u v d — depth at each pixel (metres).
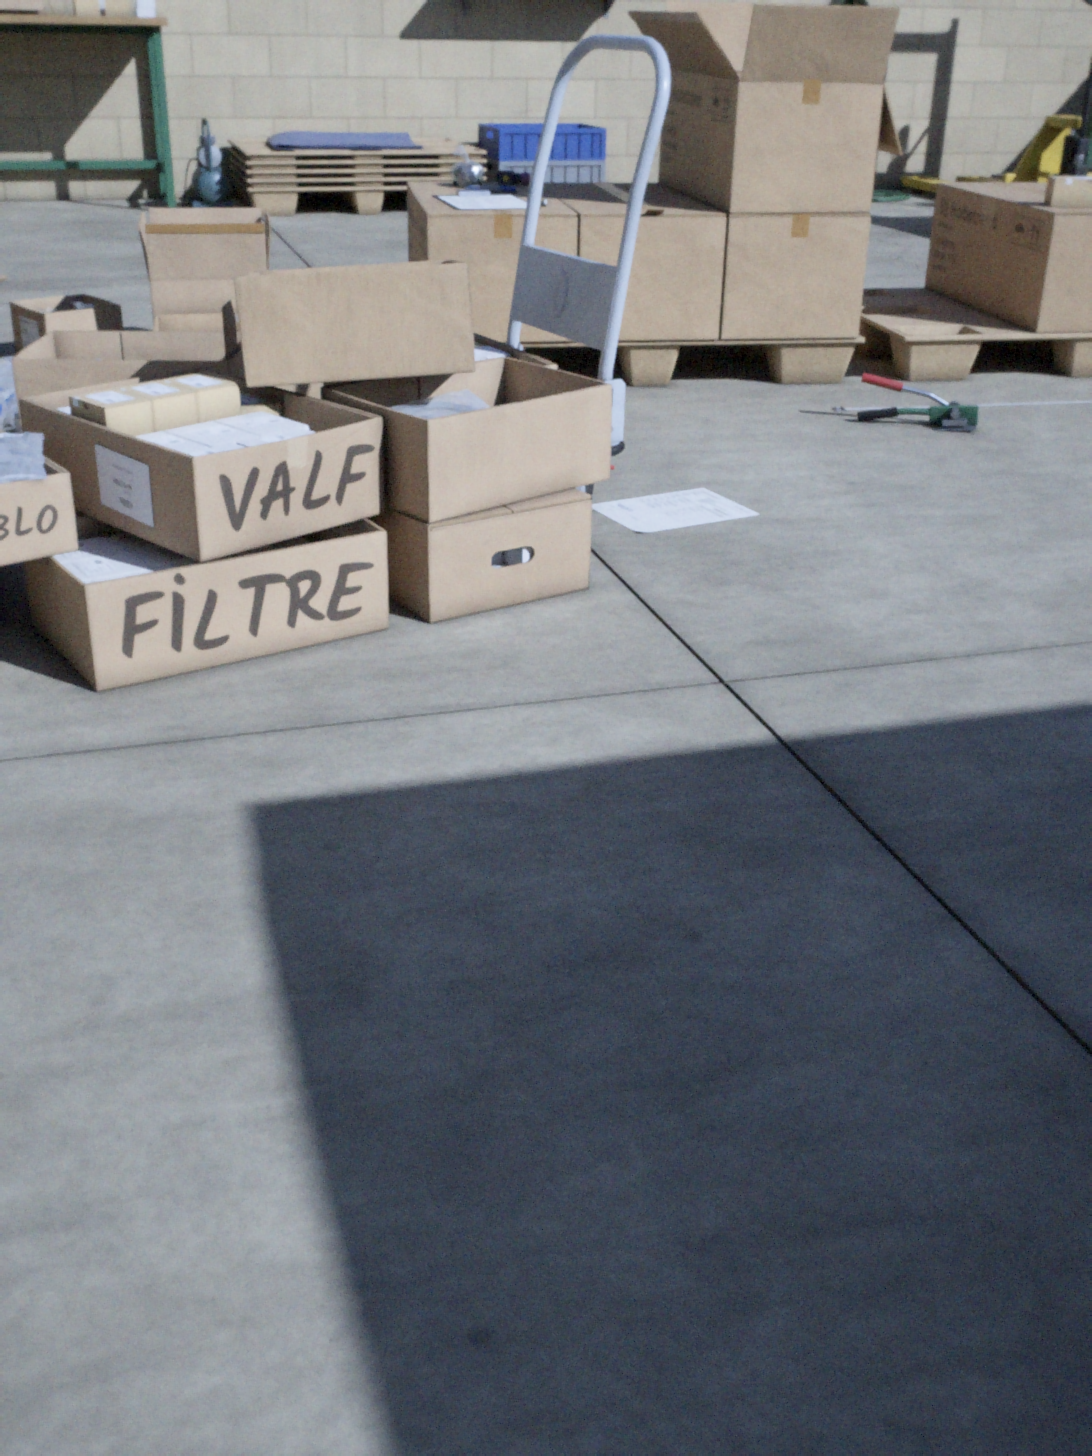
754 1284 1.227
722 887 1.785
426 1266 1.238
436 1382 1.134
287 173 7.295
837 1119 1.413
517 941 1.673
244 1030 1.519
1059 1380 1.146
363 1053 1.489
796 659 2.422
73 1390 1.121
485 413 2.455
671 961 1.644
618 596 2.668
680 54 4.190
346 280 2.483
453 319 2.527
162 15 7.596
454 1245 1.260
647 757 2.093
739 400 4.042
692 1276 1.234
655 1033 1.527
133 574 2.324
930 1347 1.173
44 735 2.121
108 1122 1.390
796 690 2.310
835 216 4.005
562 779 2.028
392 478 2.497
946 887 1.794
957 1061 1.495
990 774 2.065
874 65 3.844
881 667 2.398
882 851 1.869
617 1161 1.356
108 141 7.766
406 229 7.044
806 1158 1.364
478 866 1.818
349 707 2.224
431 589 2.505
